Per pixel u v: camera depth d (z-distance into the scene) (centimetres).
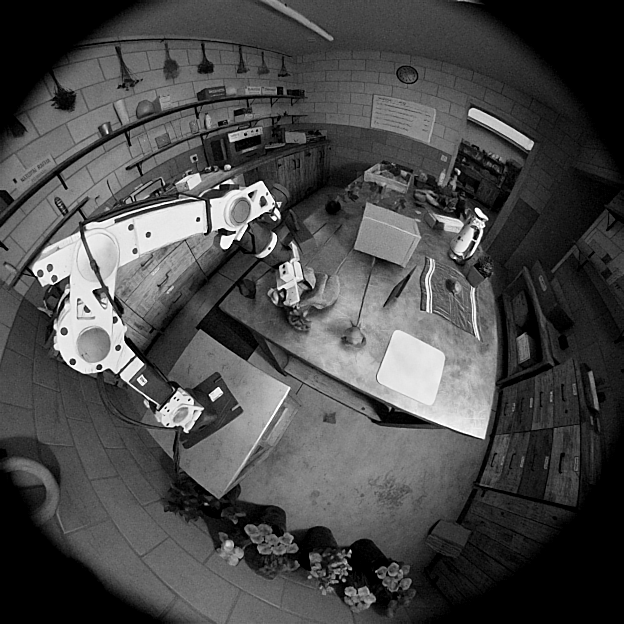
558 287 65.1
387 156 203.7
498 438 66.5
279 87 124.1
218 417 36.9
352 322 48.8
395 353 43.2
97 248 8.0
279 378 126.2
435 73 59.6
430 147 154.2
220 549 27.2
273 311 51.1
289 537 37.1
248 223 27.3
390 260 58.0
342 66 103.6
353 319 49.2
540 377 53.2
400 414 75.2
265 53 77.4
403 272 58.3
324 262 60.8
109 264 9.6
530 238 126.3
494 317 47.0
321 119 197.4
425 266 59.9
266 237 31.4
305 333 47.4
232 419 36.9
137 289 102.3
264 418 38.2
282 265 35.1
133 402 105.7
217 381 41.9
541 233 105.3
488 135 198.1
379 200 87.8
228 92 91.9
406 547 39.3
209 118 102.4
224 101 106.4
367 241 56.1
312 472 89.1
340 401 97.2
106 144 47.6
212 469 29.8
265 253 33.2
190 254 137.5
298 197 238.7
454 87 61.8
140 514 22.4
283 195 30.5
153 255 105.2
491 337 43.0
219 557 23.3
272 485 83.2
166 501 38.5
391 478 81.0
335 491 80.0
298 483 84.5
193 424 29.9
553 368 43.0
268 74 108.8
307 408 114.4
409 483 75.8
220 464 30.9
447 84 63.8
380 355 43.5
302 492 80.4
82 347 8.2
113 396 85.5
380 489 77.1
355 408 94.4
